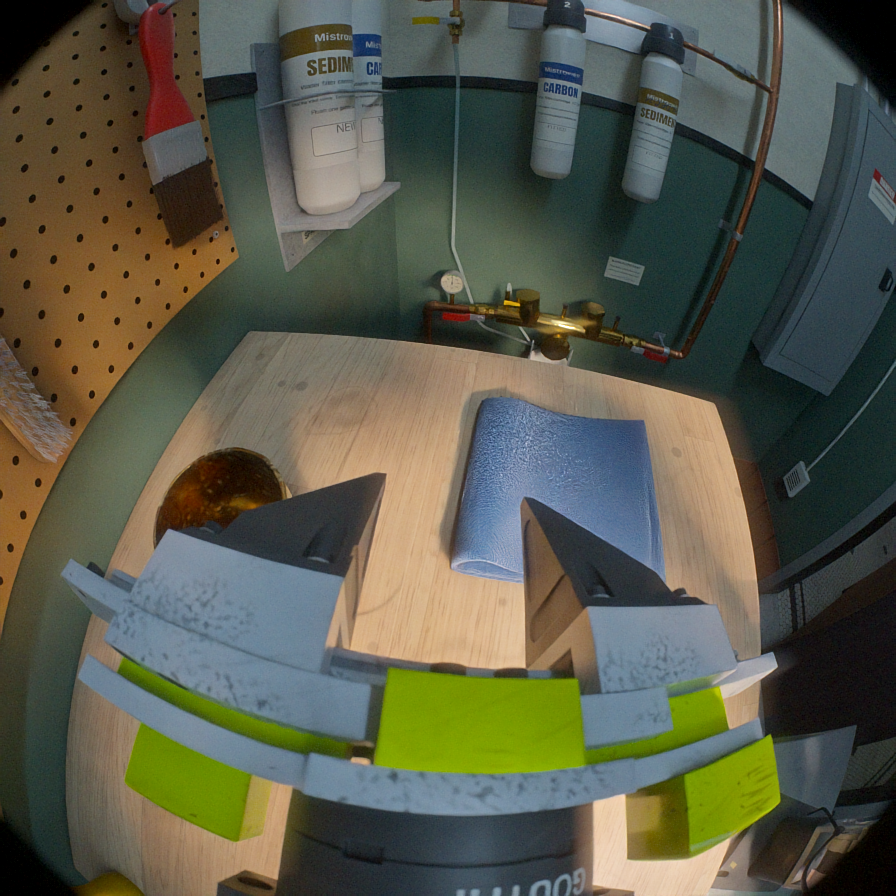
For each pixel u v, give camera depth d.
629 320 0.897
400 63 0.447
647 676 0.055
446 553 0.238
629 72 0.358
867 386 0.530
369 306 0.786
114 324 0.178
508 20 0.319
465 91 0.498
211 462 0.163
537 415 0.290
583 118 0.494
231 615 0.054
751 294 0.683
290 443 0.288
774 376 0.849
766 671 0.061
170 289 0.226
